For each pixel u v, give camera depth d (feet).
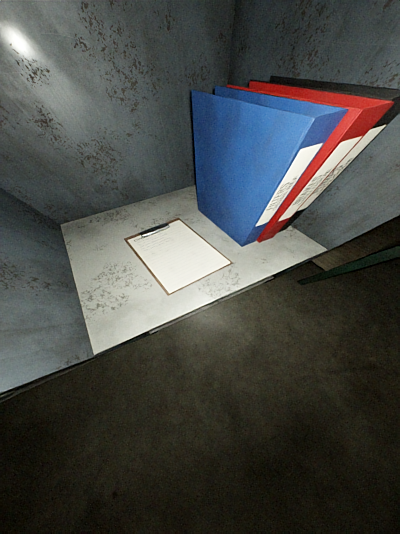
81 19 0.783
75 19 0.776
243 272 1.292
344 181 0.994
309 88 0.713
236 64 1.112
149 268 1.353
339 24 0.684
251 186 0.887
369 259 1.567
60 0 0.723
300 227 1.474
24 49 0.791
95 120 1.128
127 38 0.884
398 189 0.824
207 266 1.323
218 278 1.274
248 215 1.071
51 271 1.154
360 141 0.708
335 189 1.060
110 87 1.019
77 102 1.018
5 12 0.699
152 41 0.927
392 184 0.831
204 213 1.676
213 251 1.407
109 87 1.017
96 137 1.215
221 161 0.965
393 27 0.594
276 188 0.772
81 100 1.017
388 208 0.899
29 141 1.086
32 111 0.975
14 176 1.221
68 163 1.289
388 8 0.581
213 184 1.194
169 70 1.058
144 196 1.893
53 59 0.848
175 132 1.410
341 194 1.048
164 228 1.582
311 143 0.590
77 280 1.338
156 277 1.299
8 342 0.653
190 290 1.229
